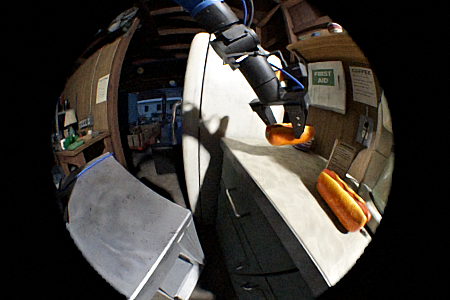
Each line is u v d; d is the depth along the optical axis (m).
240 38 0.079
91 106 0.295
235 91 0.382
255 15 0.377
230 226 0.337
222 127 0.439
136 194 0.094
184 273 0.233
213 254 0.525
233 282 0.226
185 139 0.422
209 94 0.364
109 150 0.542
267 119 0.213
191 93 0.344
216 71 0.325
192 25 0.812
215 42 0.086
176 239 0.066
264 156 0.271
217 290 0.202
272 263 0.093
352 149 0.110
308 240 0.051
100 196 0.057
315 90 0.279
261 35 0.631
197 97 0.357
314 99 0.302
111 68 0.264
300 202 0.111
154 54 2.019
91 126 0.377
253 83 0.136
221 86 0.360
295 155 0.312
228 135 0.462
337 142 0.163
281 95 0.133
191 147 0.440
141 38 0.499
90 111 0.308
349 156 0.122
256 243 0.163
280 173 0.191
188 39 1.352
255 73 0.118
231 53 0.101
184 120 0.389
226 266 0.380
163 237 0.059
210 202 0.630
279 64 0.352
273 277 0.067
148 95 5.429
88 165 0.085
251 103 0.213
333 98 0.194
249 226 0.206
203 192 0.573
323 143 0.338
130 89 3.390
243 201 0.251
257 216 0.181
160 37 1.108
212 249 0.570
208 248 0.575
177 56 1.426
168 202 0.100
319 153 0.365
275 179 0.170
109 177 0.096
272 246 0.114
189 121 0.390
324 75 0.190
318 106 0.313
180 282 0.165
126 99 1.710
